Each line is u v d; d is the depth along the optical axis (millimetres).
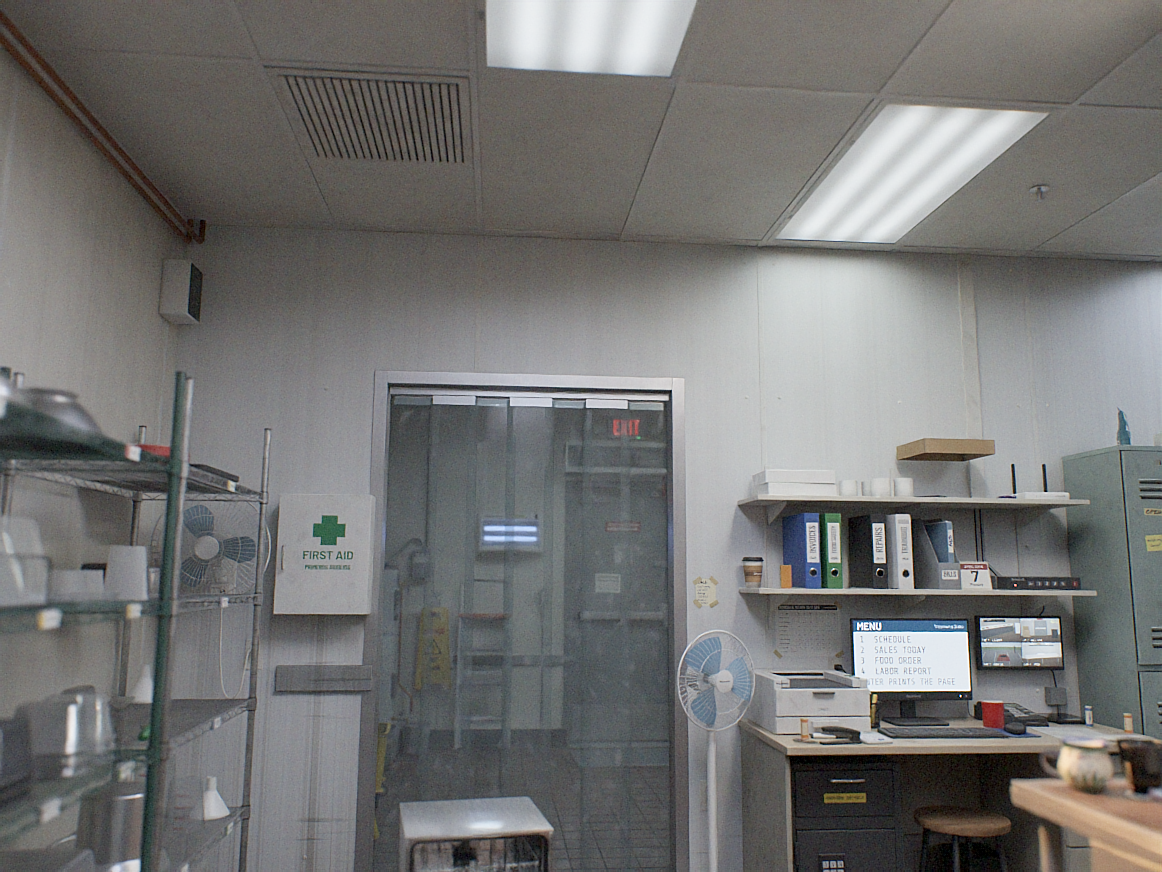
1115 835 1568
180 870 2473
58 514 2752
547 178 3357
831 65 2604
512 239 3925
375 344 3805
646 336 3915
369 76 2660
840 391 3956
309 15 2389
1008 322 4073
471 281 3882
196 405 3703
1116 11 2347
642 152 3146
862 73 2644
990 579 3658
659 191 3462
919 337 4025
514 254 3916
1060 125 2937
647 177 3330
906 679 3622
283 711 3560
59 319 2733
